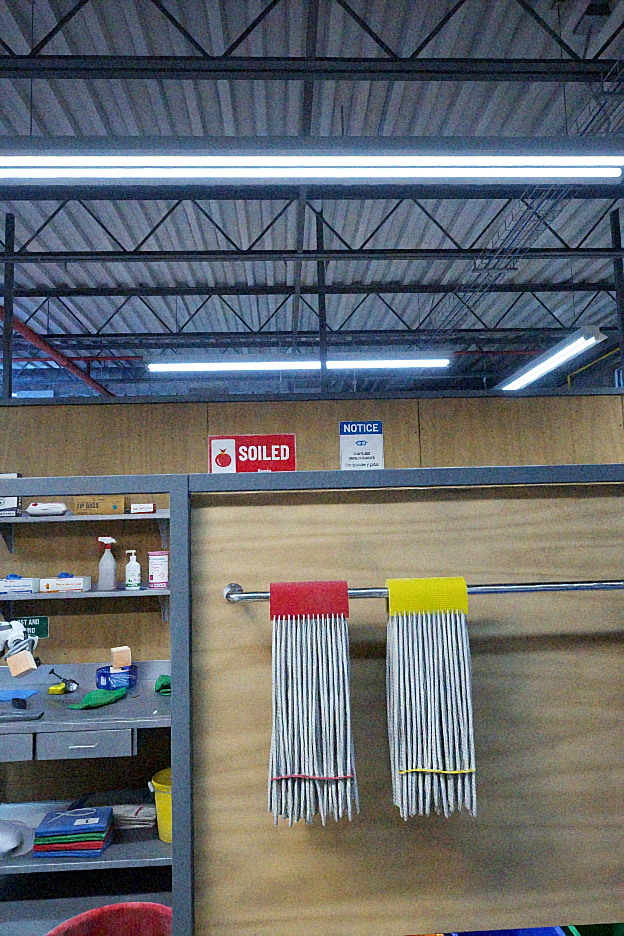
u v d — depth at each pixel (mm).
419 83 2888
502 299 5593
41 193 3621
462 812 1401
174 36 2528
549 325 6419
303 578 1434
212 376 7222
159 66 2136
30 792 3507
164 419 3742
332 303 5675
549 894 1393
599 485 1487
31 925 2801
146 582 3636
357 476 1427
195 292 5143
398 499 1462
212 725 1394
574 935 1628
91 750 2824
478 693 1428
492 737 1420
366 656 1424
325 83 2819
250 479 1416
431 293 5366
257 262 4763
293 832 1381
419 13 2449
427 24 2549
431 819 1396
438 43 2632
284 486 1418
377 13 2443
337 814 1253
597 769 1423
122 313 5779
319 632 1285
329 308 5801
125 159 2272
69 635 3598
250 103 2990
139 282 5078
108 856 2851
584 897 1395
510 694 1431
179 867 1325
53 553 3638
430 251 3694
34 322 5847
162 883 3108
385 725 1411
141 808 3218
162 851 2883
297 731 1260
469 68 2186
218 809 1378
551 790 1414
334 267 4806
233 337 5143
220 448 3737
